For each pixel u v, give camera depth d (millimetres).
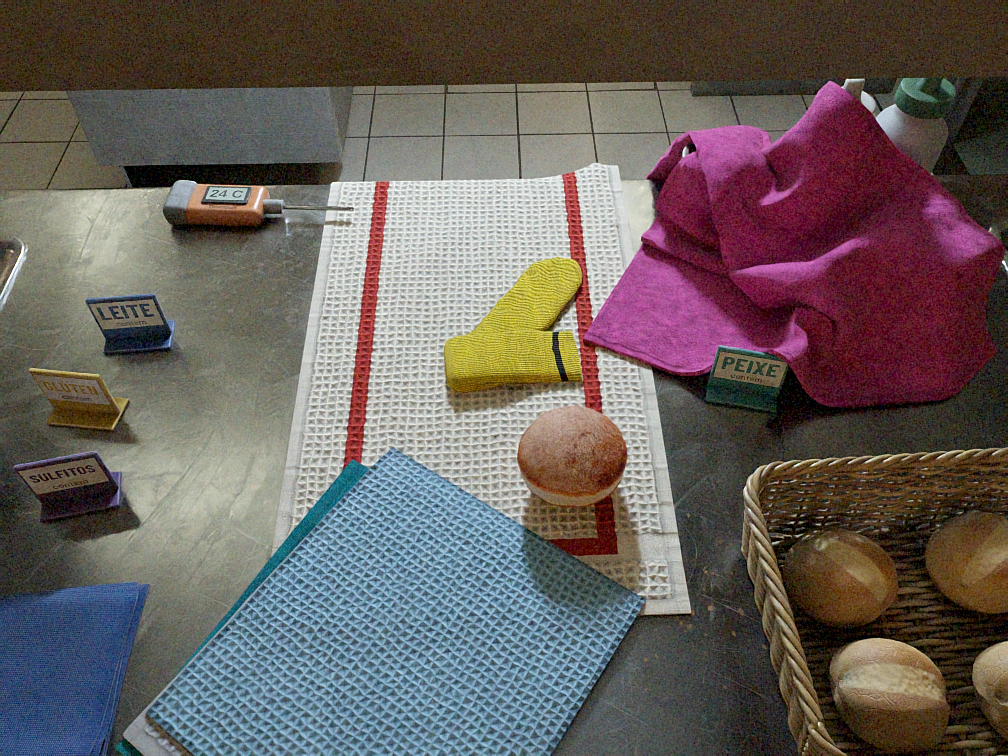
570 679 628
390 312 864
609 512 719
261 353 836
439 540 697
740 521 717
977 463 655
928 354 788
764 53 82
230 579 687
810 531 675
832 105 779
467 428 773
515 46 81
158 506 730
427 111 2629
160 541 709
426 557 687
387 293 880
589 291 880
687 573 688
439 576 677
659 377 814
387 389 802
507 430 772
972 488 736
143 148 2188
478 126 2579
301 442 765
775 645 610
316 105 2100
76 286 895
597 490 682
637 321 848
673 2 78
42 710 618
